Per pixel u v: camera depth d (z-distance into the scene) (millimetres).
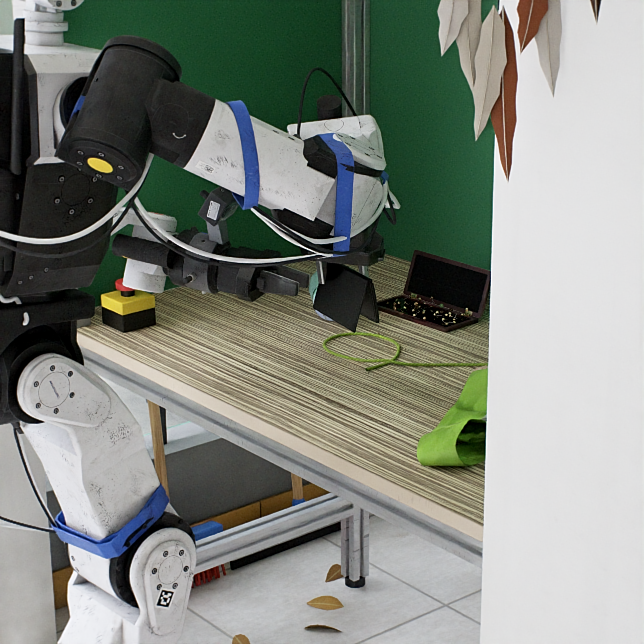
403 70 2976
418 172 3005
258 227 3019
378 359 2533
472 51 1478
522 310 1575
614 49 1412
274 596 3340
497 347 1616
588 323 1508
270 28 2920
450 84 2886
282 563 3482
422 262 2841
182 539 2217
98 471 2131
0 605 2925
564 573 1608
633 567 1529
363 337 2659
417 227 3040
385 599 3325
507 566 1675
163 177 2848
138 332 2691
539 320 1560
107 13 2689
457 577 3415
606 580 1562
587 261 1492
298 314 2777
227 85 2889
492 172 2850
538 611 1651
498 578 1691
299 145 1838
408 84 2974
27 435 2183
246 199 1829
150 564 2178
